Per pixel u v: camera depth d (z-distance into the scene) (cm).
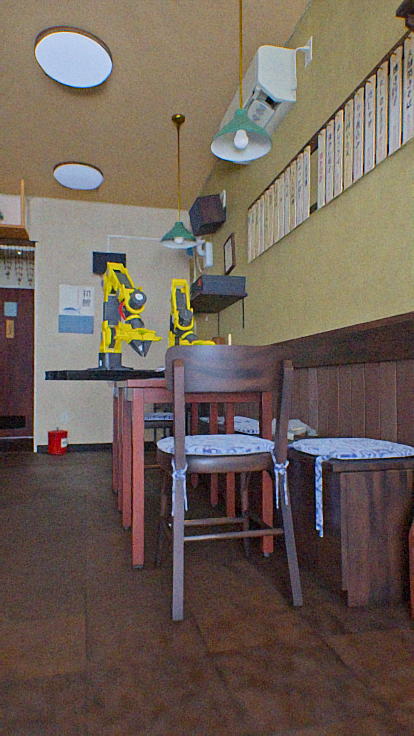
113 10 266.5
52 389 517.9
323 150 239.9
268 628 138.0
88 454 491.2
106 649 127.7
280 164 298.9
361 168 206.3
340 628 138.2
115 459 312.5
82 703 106.6
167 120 372.5
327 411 239.6
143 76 320.9
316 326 251.1
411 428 178.5
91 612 148.3
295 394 275.8
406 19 150.1
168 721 100.7
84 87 332.7
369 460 160.5
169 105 353.1
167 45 292.6
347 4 225.0
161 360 546.8
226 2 261.2
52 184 488.8
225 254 408.8
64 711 104.2
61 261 523.8
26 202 516.0
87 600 156.5
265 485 195.1
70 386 522.4
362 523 153.5
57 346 520.3
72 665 120.8
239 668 118.9
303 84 268.5
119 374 208.9
